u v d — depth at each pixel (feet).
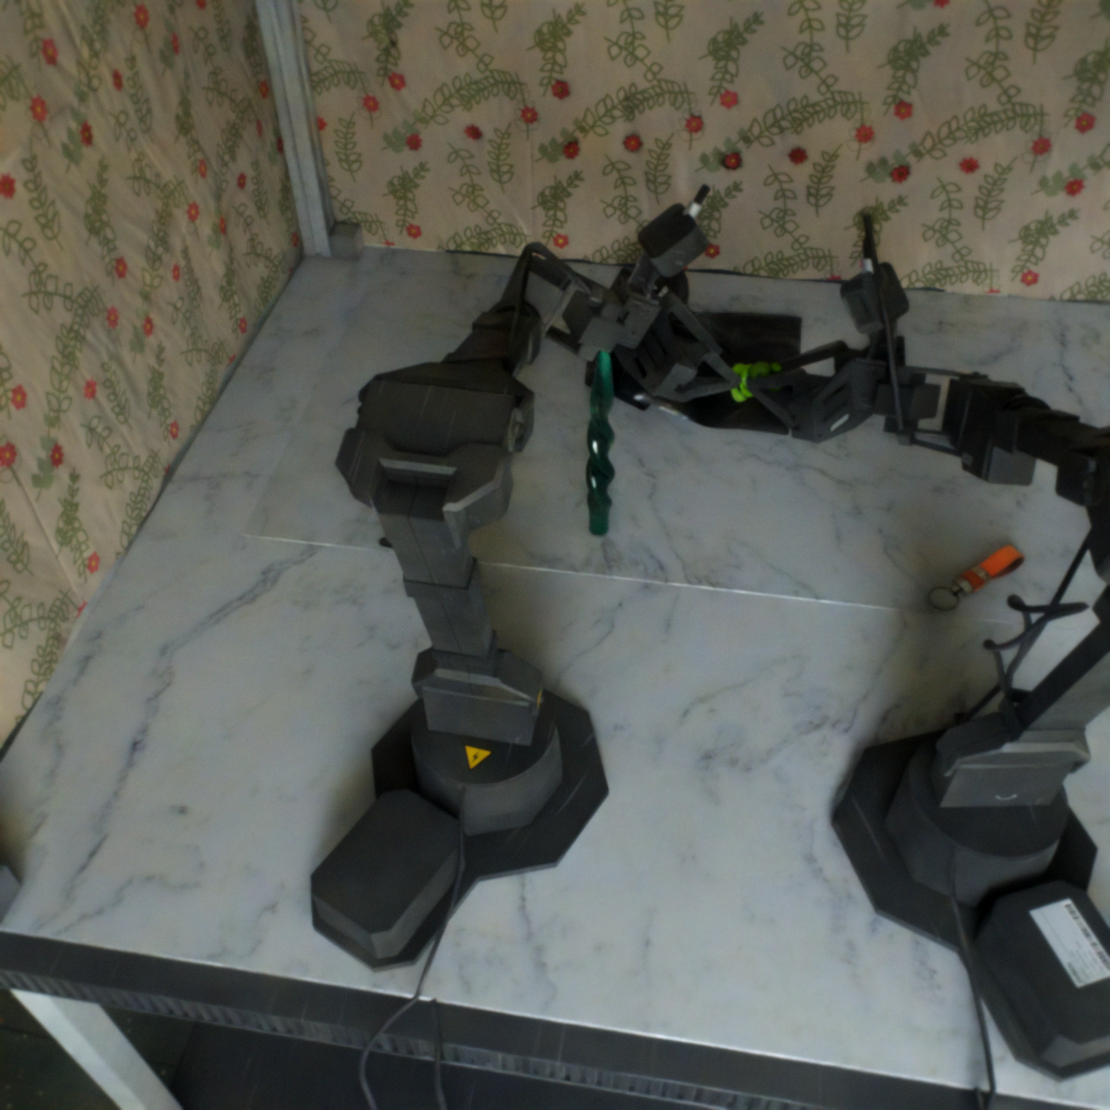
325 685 3.458
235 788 3.201
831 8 4.195
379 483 2.022
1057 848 3.012
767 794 3.172
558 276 2.718
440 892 2.902
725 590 3.719
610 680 3.462
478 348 2.451
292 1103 4.608
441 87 4.682
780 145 4.615
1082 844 3.019
